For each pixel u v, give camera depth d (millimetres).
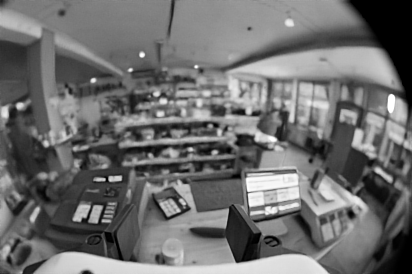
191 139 2141
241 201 691
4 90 1697
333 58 1104
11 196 1661
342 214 353
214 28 1774
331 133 2823
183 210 651
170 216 620
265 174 477
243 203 676
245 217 77
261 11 907
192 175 2439
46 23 671
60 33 1065
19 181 1937
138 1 935
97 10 908
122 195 518
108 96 5624
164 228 576
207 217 619
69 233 403
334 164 1426
